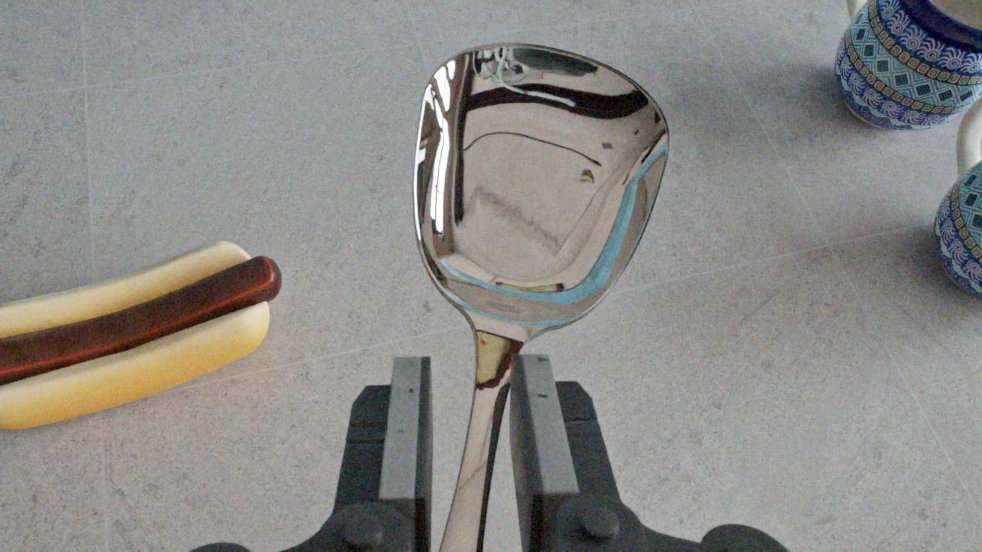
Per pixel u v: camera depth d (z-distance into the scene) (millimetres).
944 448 386
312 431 354
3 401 300
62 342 320
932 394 401
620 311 404
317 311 384
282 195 415
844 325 416
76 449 338
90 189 403
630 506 353
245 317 329
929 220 459
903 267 440
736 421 381
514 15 505
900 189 469
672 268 421
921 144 490
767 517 358
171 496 333
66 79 437
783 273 428
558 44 497
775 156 470
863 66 449
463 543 116
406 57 476
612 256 155
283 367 367
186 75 449
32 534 319
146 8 471
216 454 344
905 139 491
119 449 340
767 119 485
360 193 422
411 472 102
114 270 382
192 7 476
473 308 145
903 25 422
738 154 468
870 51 442
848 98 474
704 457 369
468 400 370
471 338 386
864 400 394
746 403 386
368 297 391
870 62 444
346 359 373
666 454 368
